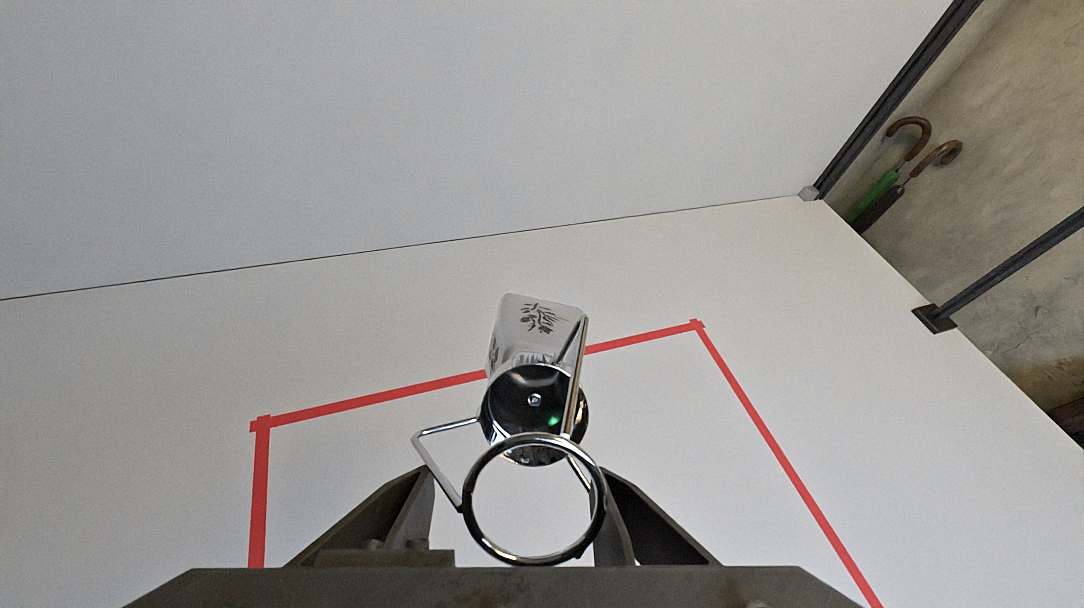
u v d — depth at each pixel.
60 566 0.450
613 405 0.653
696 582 0.069
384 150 0.632
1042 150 1.169
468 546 0.513
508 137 0.683
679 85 0.711
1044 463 0.697
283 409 0.581
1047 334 1.222
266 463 0.537
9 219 0.542
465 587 0.066
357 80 0.547
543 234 0.863
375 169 0.651
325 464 0.546
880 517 0.605
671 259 0.870
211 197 0.603
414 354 0.659
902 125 1.396
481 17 0.537
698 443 0.635
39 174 0.514
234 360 0.613
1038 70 1.150
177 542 0.477
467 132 0.653
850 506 0.608
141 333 0.618
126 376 0.579
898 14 0.744
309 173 0.622
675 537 0.114
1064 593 0.576
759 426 0.666
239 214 0.637
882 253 1.603
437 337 0.683
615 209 0.901
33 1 0.403
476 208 0.776
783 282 0.875
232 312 0.659
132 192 0.564
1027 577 0.582
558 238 0.862
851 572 0.555
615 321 0.753
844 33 0.738
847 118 0.915
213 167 0.573
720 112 0.786
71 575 0.447
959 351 0.825
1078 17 1.070
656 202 0.927
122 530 0.476
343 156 0.619
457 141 0.659
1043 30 1.129
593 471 0.106
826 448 0.659
